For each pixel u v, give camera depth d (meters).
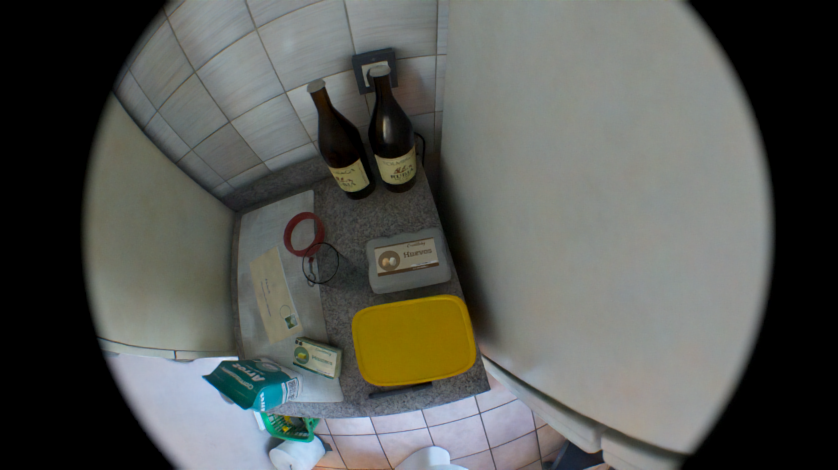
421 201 0.489
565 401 0.158
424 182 0.509
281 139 0.383
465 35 0.188
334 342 0.370
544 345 0.207
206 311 0.300
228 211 0.468
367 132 0.460
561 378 0.170
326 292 0.409
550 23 0.080
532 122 0.151
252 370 0.241
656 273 0.068
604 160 0.094
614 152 0.085
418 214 0.476
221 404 0.482
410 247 0.376
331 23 0.206
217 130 0.272
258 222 0.469
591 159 0.105
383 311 0.338
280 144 0.394
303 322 0.380
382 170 0.424
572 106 0.103
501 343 0.368
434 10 0.228
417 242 0.379
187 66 0.114
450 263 0.435
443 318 0.334
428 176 0.700
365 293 0.411
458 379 0.345
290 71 0.256
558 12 0.068
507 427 0.915
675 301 0.053
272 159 0.421
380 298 0.407
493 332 0.410
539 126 0.145
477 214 0.357
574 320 0.150
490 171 0.263
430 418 0.967
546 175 0.157
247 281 0.407
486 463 0.797
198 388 0.397
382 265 0.364
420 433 0.921
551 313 0.188
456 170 0.410
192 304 0.260
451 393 0.334
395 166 0.403
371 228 0.464
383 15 0.220
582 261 0.135
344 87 0.333
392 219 0.472
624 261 0.093
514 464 0.769
